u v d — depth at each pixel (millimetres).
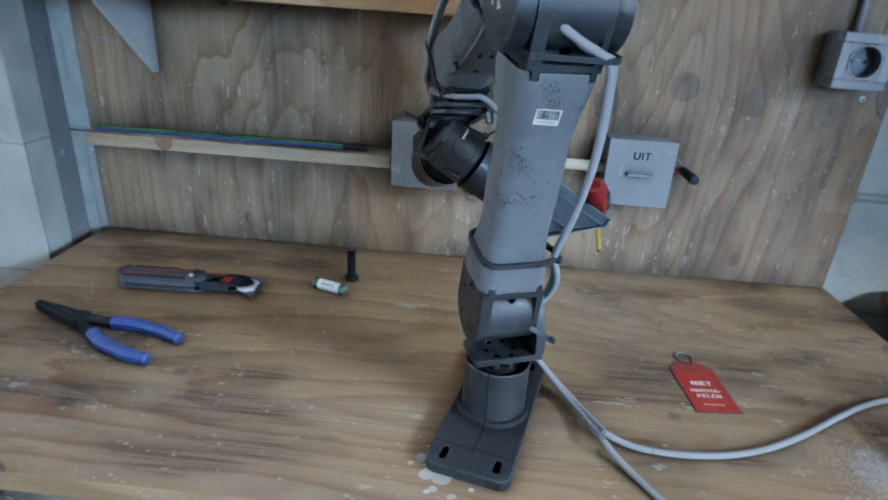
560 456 510
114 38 798
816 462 524
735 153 814
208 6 774
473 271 490
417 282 806
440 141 574
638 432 547
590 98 795
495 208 445
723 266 884
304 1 625
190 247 861
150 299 712
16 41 755
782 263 877
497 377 504
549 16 353
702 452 518
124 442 488
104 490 450
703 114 795
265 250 870
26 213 825
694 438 544
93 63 813
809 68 762
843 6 730
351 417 538
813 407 601
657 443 534
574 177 841
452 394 581
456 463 480
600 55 371
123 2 718
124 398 539
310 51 791
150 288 730
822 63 748
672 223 861
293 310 712
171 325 661
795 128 795
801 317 789
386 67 793
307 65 798
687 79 777
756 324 761
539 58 366
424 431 528
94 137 814
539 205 444
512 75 386
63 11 803
